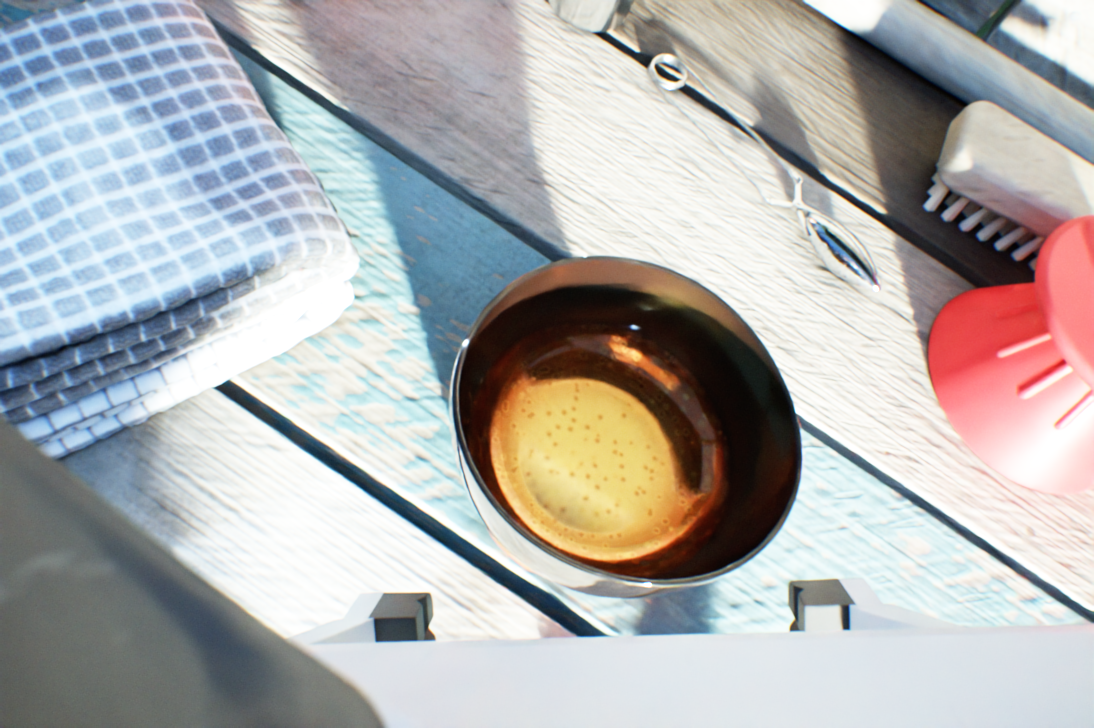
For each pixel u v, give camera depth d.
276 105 0.477
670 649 0.146
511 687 0.137
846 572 0.448
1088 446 0.480
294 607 0.379
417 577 0.396
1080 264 0.459
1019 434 0.484
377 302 0.445
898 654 0.140
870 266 0.508
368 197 0.468
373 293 0.446
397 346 0.438
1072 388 0.465
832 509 0.461
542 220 0.490
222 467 0.395
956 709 0.124
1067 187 0.531
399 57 0.511
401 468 0.414
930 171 0.581
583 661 0.143
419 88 0.506
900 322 0.523
